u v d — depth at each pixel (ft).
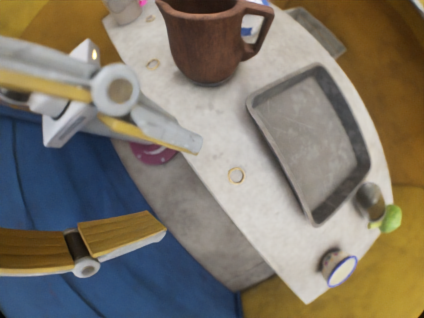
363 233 0.833
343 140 0.877
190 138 0.258
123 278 1.414
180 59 0.640
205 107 0.933
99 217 1.919
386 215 0.656
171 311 1.476
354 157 0.862
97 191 2.254
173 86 0.947
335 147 0.878
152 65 0.962
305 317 1.390
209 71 0.686
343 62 2.417
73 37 0.955
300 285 0.839
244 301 2.967
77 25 0.854
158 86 0.951
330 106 0.890
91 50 1.004
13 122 0.786
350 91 0.903
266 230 0.885
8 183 0.535
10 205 0.468
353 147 0.847
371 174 0.862
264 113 0.906
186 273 2.803
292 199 0.888
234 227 3.639
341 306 1.032
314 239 0.864
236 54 0.649
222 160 0.915
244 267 3.563
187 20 0.379
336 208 0.717
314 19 2.072
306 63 0.926
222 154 0.917
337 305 1.133
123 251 0.198
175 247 3.328
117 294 1.095
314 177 0.876
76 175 1.934
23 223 0.556
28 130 1.105
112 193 2.640
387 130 2.075
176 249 3.294
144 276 1.799
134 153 3.653
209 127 0.926
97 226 0.201
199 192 3.710
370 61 1.624
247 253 3.586
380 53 1.225
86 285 0.837
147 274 1.891
